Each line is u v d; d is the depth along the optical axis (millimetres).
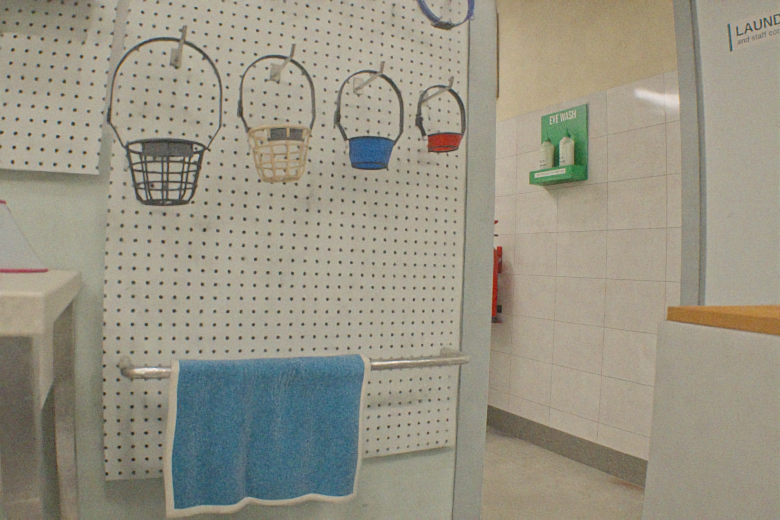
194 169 1023
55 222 928
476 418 1330
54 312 491
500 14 2981
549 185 2611
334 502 1006
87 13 928
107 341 947
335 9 1155
